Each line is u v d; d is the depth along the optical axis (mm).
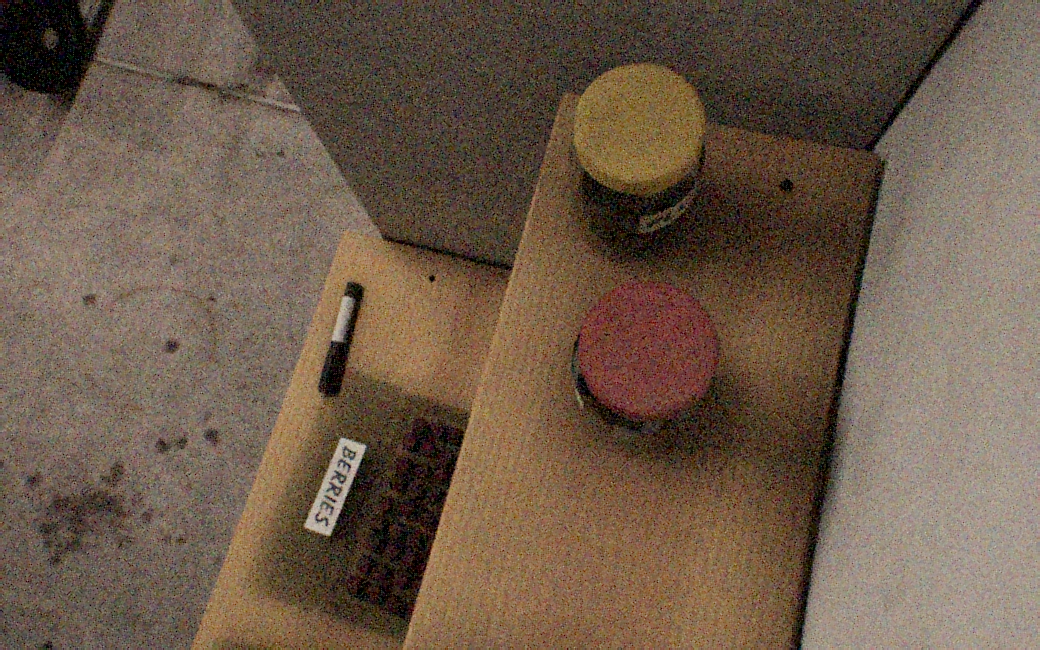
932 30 458
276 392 1929
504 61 589
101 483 1894
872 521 394
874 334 462
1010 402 289
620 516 480
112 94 2142
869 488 409
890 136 542
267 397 1927
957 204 387
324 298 1030
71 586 1842
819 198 525
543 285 518
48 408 1943
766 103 556
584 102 427
